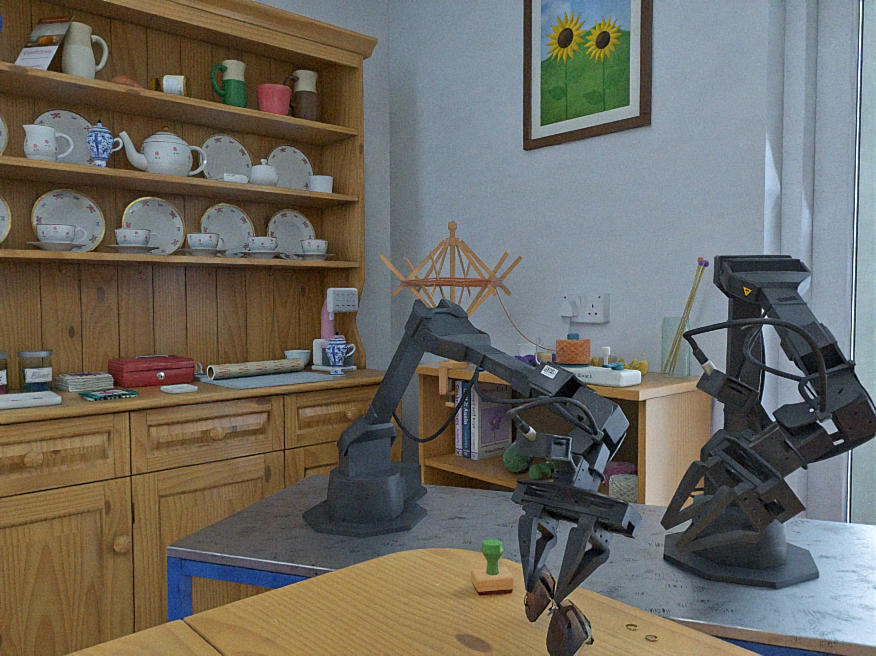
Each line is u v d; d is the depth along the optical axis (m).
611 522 0.721
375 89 2.660
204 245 2.020
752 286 0.885
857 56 1.653
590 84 1.999
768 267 0.922
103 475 1.636
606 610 0.791
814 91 1.707
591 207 2.023
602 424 0.796
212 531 1.163
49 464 1.566
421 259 2.595
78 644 1.613
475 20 2.345
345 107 2.357
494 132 2.298
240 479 1.867
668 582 0.950
